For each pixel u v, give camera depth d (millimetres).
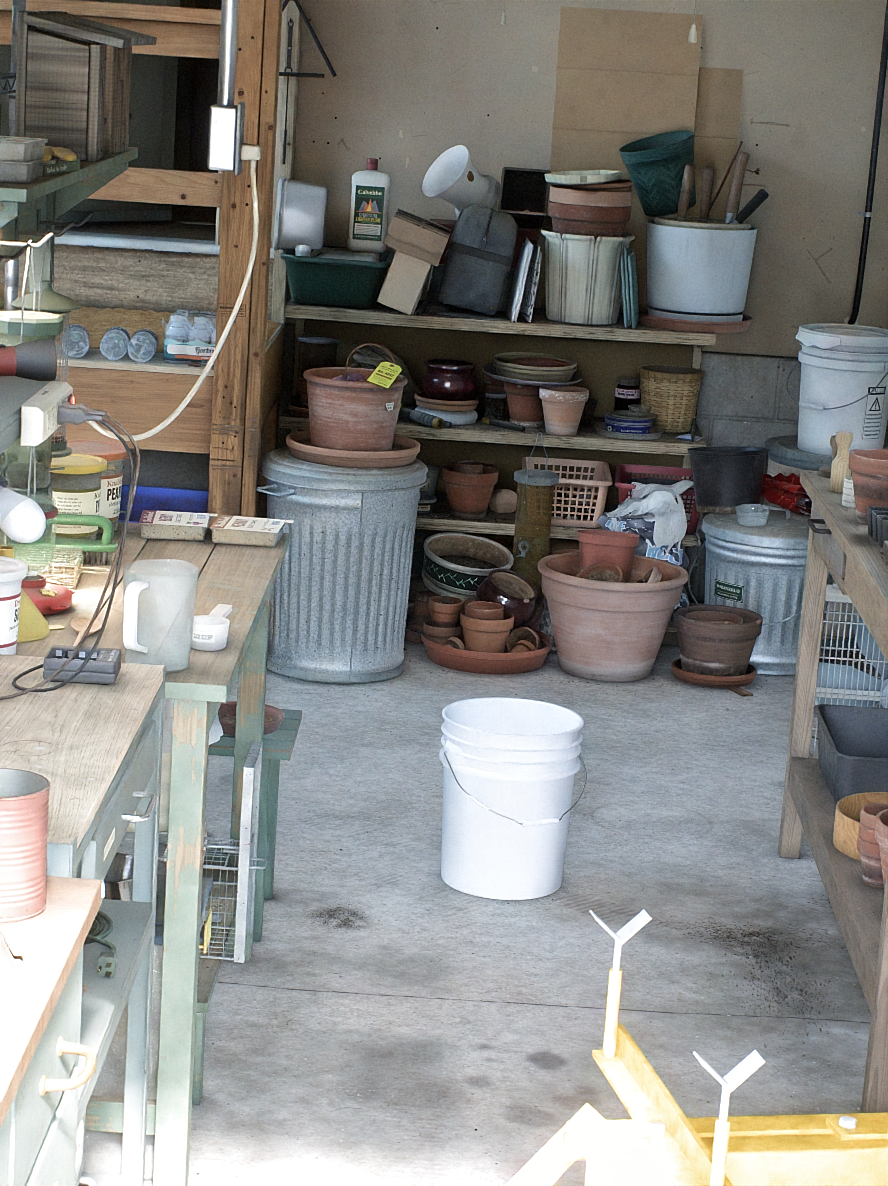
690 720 6934
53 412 3356
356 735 6583
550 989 4954
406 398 7928
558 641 7330
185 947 3869
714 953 5205
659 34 7935
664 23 7929
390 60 7981
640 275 8083
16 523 3478
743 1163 3178
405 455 7009
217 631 3947
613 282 7747
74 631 4022
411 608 7718
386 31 7962
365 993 4873
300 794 6065
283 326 8119
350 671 7060
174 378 7003
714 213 8048
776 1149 3191
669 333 7696
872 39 7933
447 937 5195
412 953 5095
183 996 3886
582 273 7704
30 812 2693
